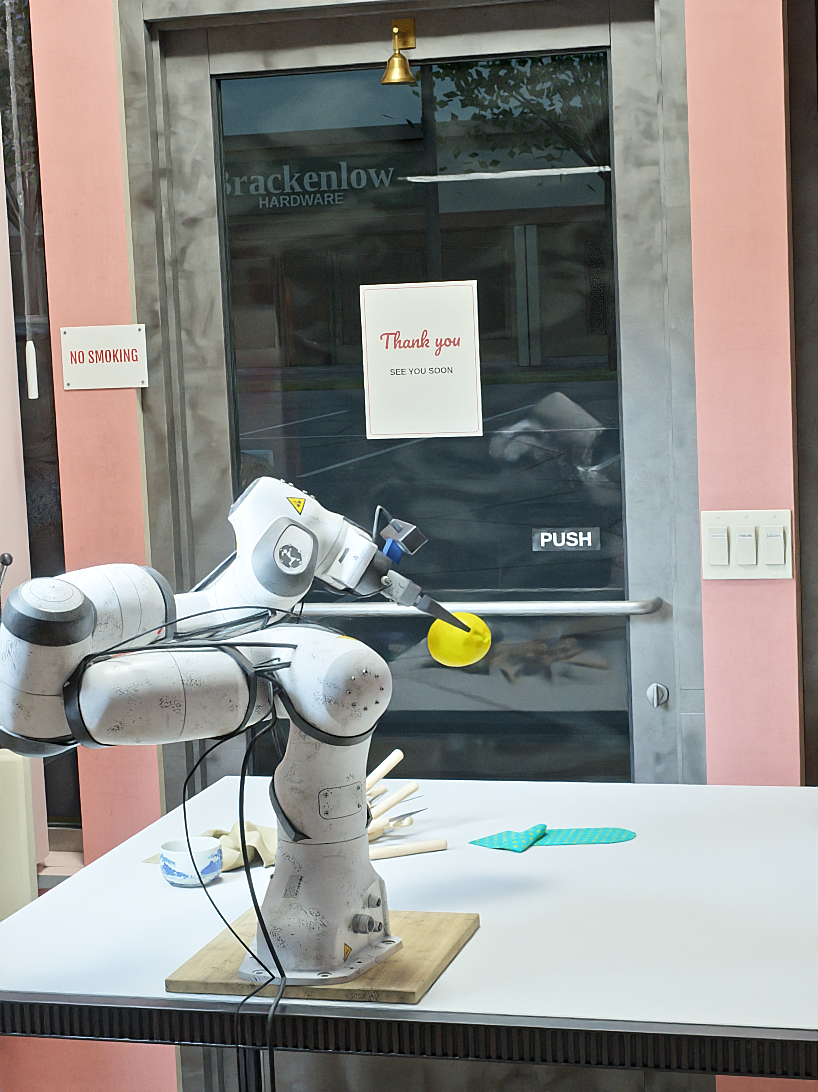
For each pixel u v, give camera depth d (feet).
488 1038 7.799
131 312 12.418
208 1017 8.076
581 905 9.181
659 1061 7.627
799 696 11.799
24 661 7.945
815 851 9.875
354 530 9.206
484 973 8.326
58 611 7.905
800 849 9.921
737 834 10.239
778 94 11.337
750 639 11.739
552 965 8.387
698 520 11.811
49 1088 13.180
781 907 9.022
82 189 12.389
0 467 12.338
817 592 11.942
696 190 11.508
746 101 11.383
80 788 12.872
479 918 8.944
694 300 11.584
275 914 8.254
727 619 11.757
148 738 8.013
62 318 12.521
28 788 11.439
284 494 9.152
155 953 8.772
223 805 11.296
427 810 10.988
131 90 12.325
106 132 12.309
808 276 11.739
